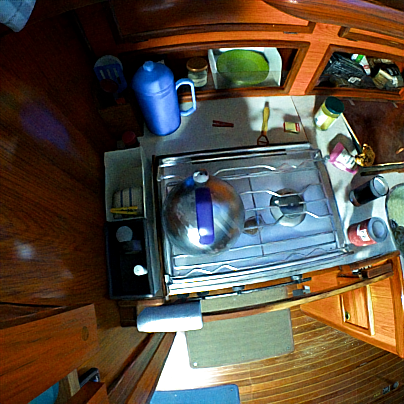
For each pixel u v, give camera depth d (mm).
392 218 779
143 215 607
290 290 1393
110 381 391
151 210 631
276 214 608
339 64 657
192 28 470
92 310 142
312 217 610
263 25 471
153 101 562
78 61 453
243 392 1186
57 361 89
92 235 478
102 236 533
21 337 71
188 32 480
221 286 555
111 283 496
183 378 1230
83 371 312
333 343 1258
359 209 640
